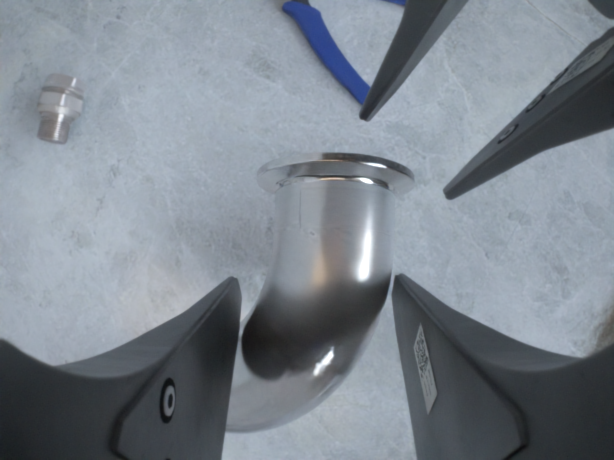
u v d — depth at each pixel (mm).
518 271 379
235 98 386
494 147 128
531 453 57
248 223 379
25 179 379
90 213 378
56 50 387
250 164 382
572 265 380
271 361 139
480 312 377
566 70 128
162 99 385
